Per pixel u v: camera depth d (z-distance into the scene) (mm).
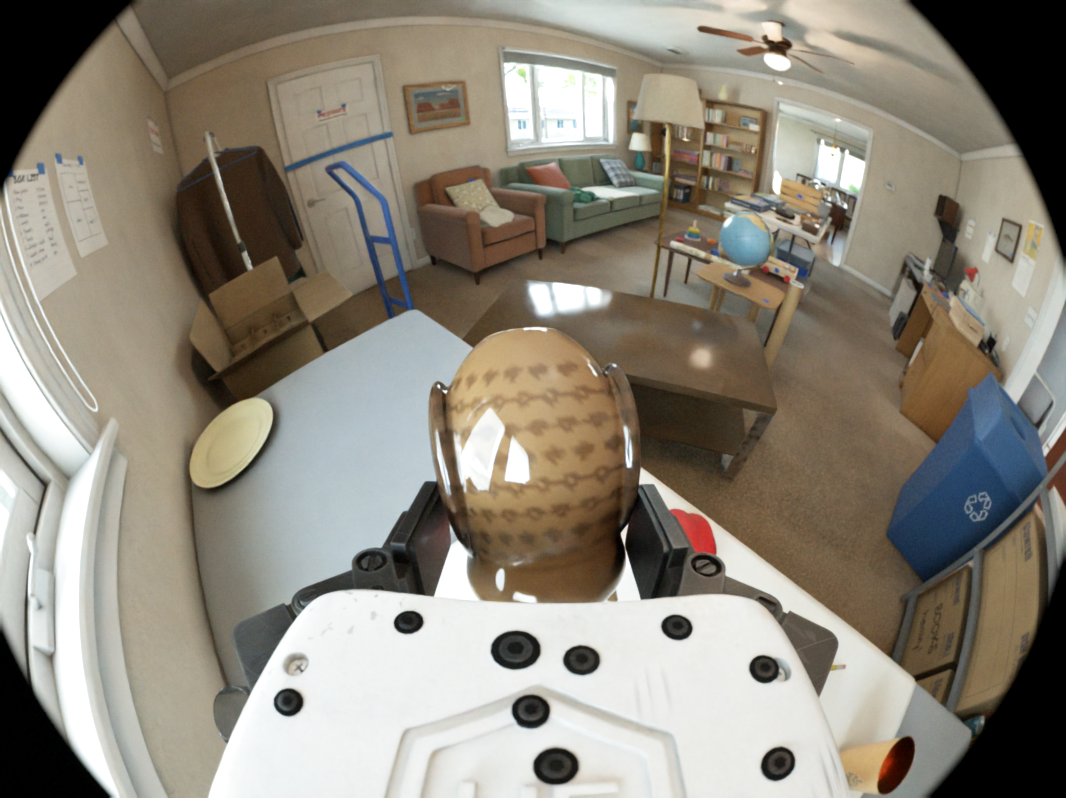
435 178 2469
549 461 99
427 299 2567
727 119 3143
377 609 54
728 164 3455
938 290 1260
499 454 101
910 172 1508
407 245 2861
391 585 77
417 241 2915
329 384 738
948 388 994
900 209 1929
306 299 1137
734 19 1094
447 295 2581
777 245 2518
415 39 1644
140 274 567
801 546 1024
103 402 309
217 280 1229
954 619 314
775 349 1522
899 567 799
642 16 1538
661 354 1198
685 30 1655
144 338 543
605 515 108
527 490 99
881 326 2136
